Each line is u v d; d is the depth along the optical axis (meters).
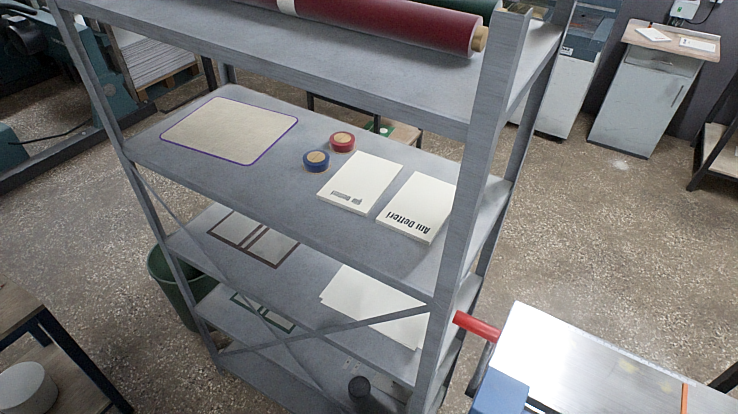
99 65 3.331
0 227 2.775
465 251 0.753
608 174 3.369
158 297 2.431
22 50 3.375
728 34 3.187
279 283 1.365
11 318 1.359
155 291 2.460
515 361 1.221
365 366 1.597
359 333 1.247
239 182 1.098
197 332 2.267
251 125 1.282
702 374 2.200
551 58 0.908
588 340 1.276
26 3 4.044
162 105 3.897
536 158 3.492
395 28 0.739
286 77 0.710
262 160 1.167
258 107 1.356
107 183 3.112
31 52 3.369
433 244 0.966
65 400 1.816
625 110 3.368
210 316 1.728
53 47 3.428
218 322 1.709
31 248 2.658
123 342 2.228
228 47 0.740
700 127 3.633
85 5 0.876
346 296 1.336
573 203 3.112
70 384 1.865
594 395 1.158
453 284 0.801
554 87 3.380
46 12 3.405
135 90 3.804
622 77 3.243
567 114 3.453
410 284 0.885
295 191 1.080
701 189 3.271
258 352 1.628
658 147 3.658
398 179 1.127
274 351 1.628
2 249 2.645
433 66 0.711
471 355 2.236
